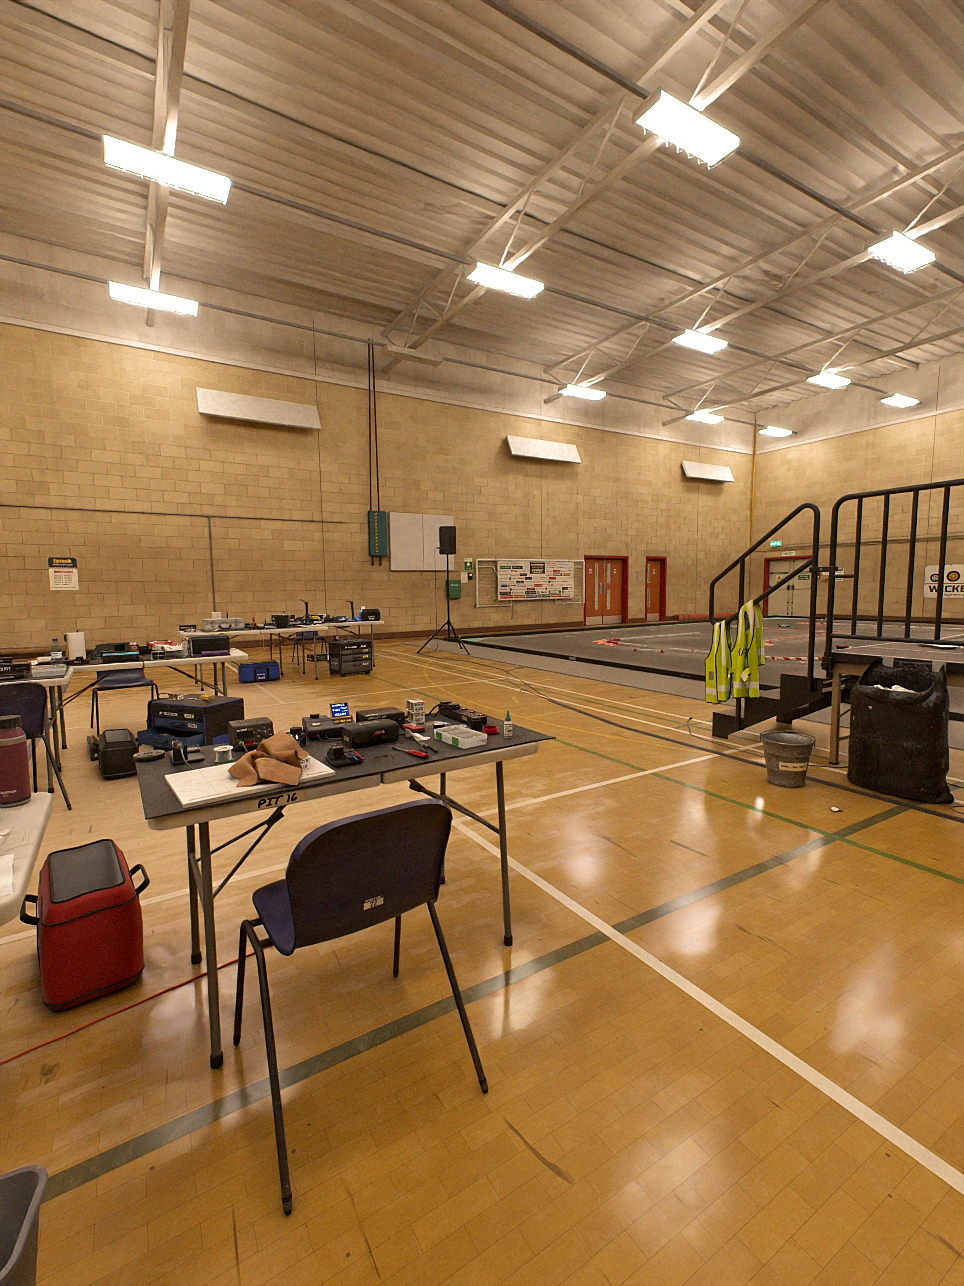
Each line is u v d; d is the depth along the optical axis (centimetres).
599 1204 125.1
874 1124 143.0
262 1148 138.4
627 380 1783.7
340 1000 185.5
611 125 746.7
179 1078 158.3
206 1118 146.3
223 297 1206.3
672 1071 157.6
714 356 1618.1
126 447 1137.0
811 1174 131.4
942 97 781.8
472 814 227.8
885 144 847.2
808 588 2031.6
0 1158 138.7
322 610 1358.1
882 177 918.5
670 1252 116.6
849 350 1590.8
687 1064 159.8
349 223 820.8
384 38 658.4
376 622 943.3
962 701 621.4
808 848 285.8
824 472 1948.1
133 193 931.2
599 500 1779.8
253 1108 148.7
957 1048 165.9
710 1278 112.6
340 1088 153.7
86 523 1112.8
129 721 580.8
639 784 377.6
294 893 130.8
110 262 1105.6
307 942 136.2
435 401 1469.9
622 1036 169.5
